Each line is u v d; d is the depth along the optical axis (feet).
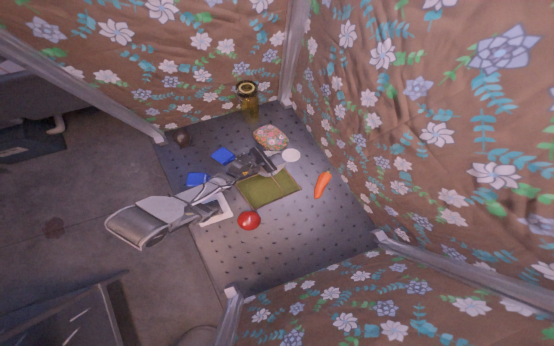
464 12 0.721
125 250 4.672
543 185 0.775
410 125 1.181
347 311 1.411
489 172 0.925
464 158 0.996
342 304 1.504
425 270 1.576
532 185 0.806
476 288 1.231
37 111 3.299
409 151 1.292
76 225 4.822
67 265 4.572
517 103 0.720
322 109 2.040
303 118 2.627
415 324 1.123
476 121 0.865
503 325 0.957
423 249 1.713
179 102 2.156
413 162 1.311
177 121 2.525
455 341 0.958
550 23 0.572
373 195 2.019
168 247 4.698
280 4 1.427
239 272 2.200
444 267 1.405
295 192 2.367
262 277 2.188
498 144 0.837
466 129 0.918
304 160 2.578
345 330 1.248
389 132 1.364
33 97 3.013
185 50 1.541
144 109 2.076
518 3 0.604
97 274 4.524
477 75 0.781
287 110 2.786
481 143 0.892
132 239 0.952
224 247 2.272
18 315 3.591
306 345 1.233
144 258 4.627
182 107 2.264
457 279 1.346
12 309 4.318
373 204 2.120
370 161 1.751
